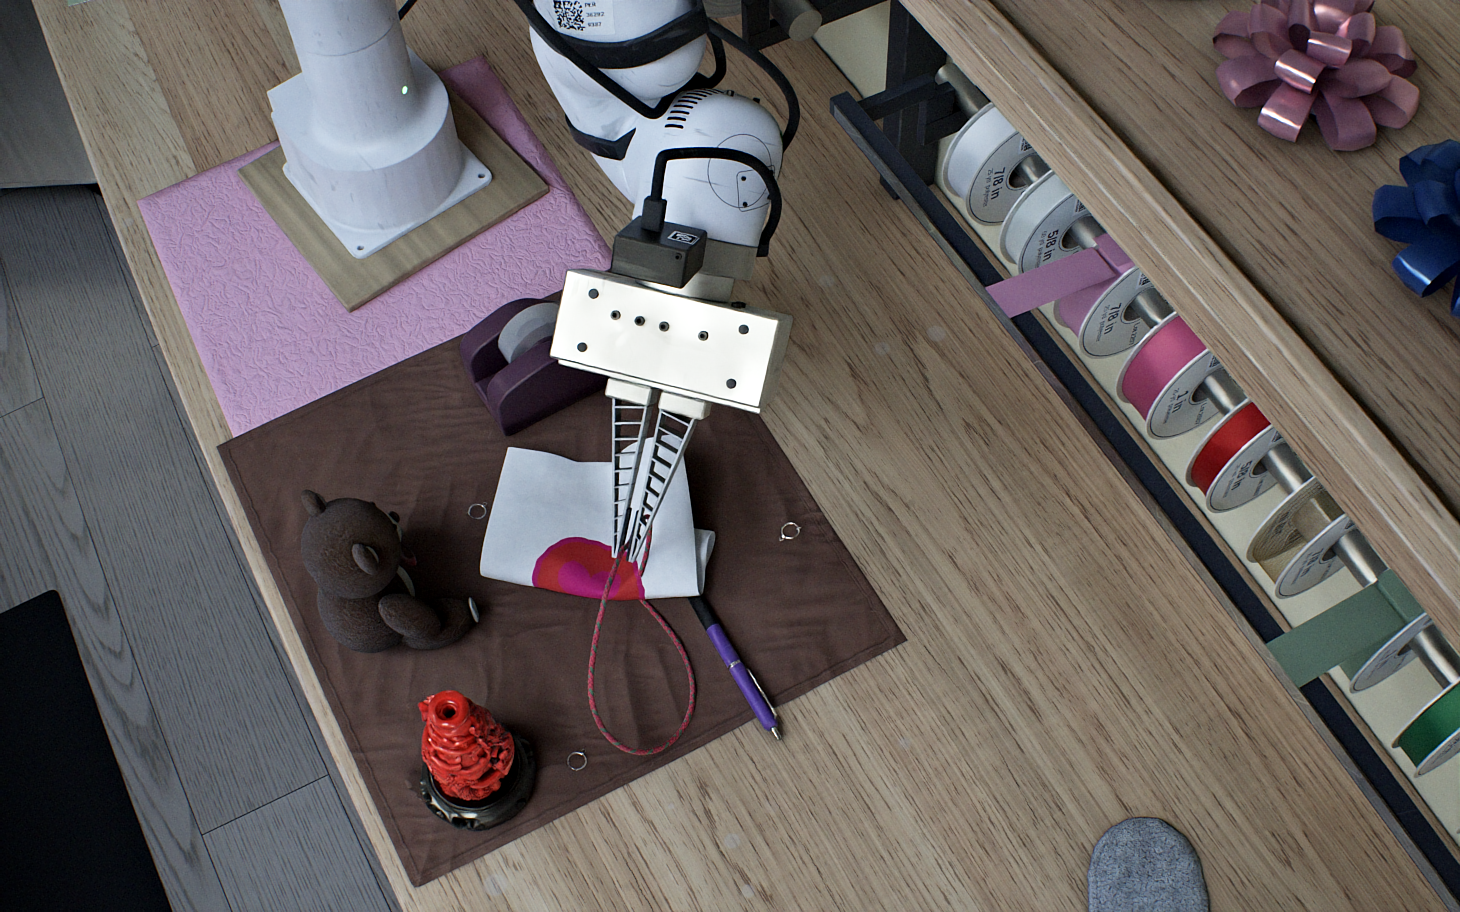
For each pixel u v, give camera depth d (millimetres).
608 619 1076
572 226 1263
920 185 855
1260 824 982
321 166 1197
